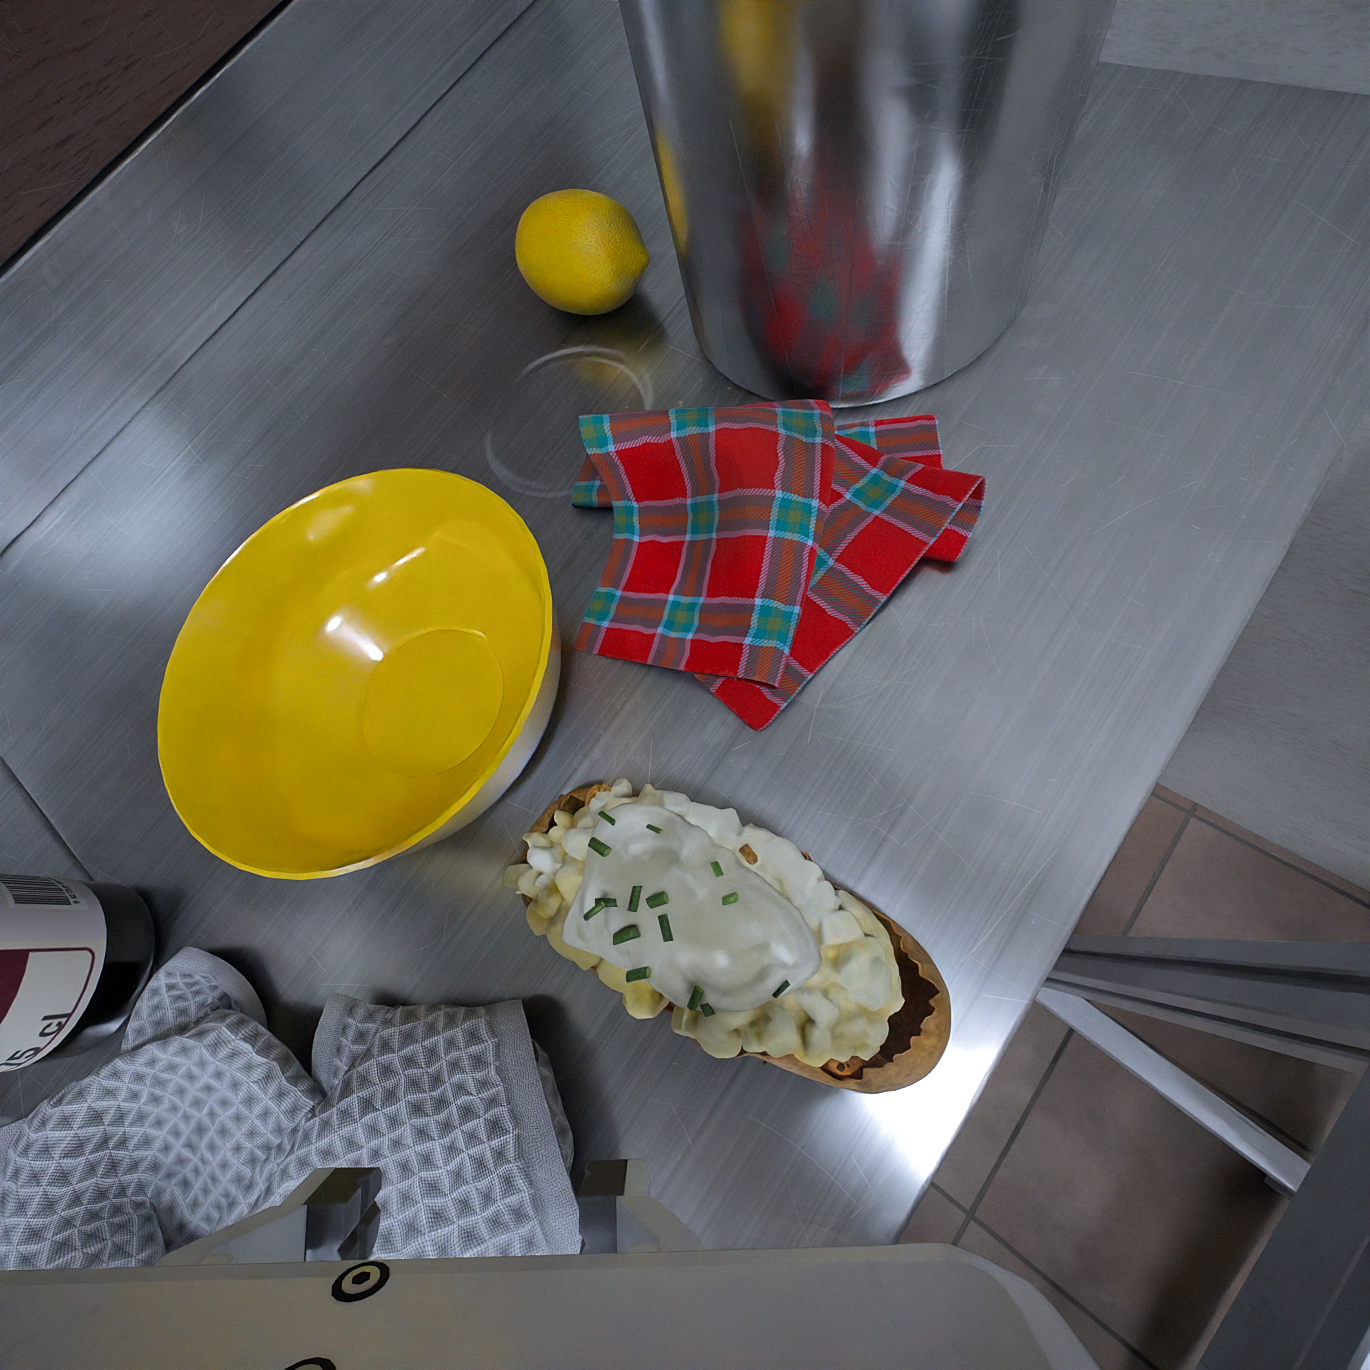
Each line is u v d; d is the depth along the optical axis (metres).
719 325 0.302
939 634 0.266
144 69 0.369
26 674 0.380
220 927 0.294
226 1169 0.238
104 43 0.353
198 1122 0.245
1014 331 0.307
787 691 0.268
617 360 0.359
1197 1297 0.819
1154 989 0.401
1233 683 0.729
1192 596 0.249
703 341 0.331
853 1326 0.091
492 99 0.478
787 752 0.263
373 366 0.405
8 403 0.391
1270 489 0.256
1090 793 0.233
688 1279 0.100
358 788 0.287
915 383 0.299
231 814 0.252
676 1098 0.230
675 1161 0.224
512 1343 0.089
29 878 0.271
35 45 0.335
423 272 0.426
